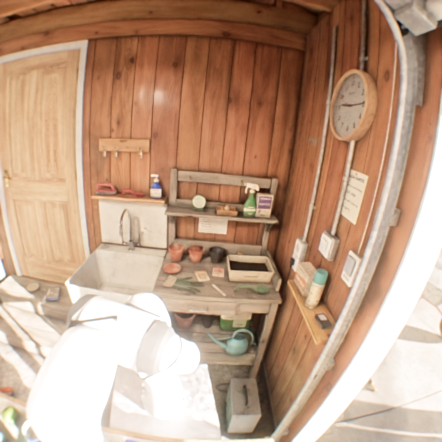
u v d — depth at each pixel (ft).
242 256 5.409
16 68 4.273
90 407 0.785
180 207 5.431
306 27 4.280
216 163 5.363
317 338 2.588
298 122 4.958
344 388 2.580
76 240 5.957
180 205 5.490
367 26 2.201
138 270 5.800
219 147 5.240
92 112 4.853
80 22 4.055
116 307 1.296
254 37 4.333
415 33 1.234
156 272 5.824
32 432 1.532
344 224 2.986
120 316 1.234
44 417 0.656
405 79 1.451
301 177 4.691
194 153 5.272
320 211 3.749
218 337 5.966
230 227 5.902
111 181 5.434
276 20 4.239
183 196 5.608
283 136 5.169
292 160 5.300
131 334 1.164
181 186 5.525
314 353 3.273
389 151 2.106
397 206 1.986
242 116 5.010
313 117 4.134
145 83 4.693
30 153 5.090
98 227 5.835
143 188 5.518
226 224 5.862
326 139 3.609
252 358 5.358
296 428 3.196
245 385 4.216
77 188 5.478
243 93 4.834
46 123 4.872
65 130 4.958
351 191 2.846
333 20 3.041
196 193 5.595
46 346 4.791
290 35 4.303
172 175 5.248
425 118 1.571
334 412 2.854
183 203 5.476
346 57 2.822
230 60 4.573
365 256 2.017
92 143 5.104
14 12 2.763
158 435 2.096
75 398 0.753
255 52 4.552
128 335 1.157
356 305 2.274
